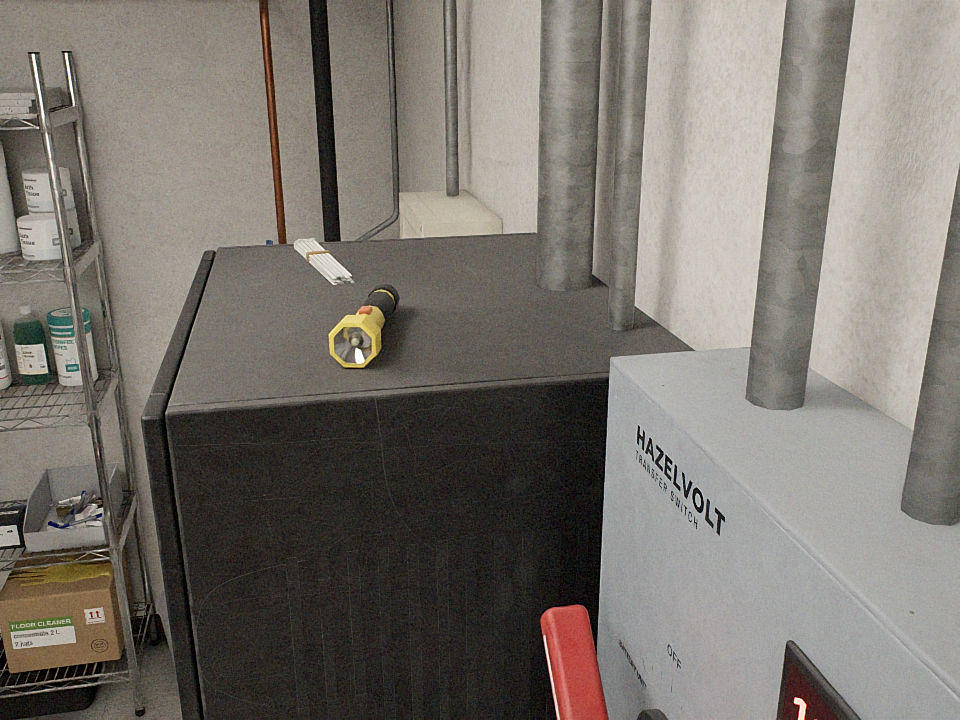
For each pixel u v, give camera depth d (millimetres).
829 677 350
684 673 491
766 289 473
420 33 2018
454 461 649
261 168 2548
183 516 621
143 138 2461
